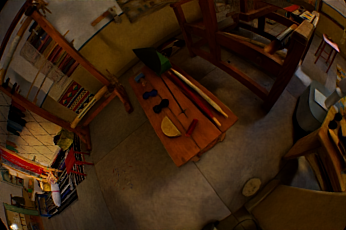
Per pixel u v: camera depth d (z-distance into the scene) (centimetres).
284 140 75.6
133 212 92.6
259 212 43.1
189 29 106.6
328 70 62.0
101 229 88.6
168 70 86.6
